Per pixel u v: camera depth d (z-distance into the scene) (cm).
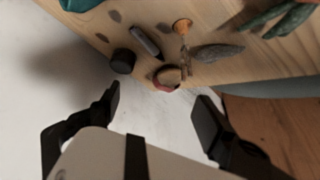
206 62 26.1
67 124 9.2
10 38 29.8
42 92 29.6
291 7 13.9
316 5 13.1
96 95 37.6
